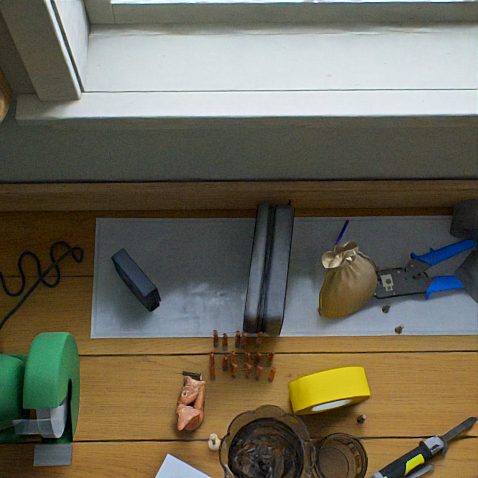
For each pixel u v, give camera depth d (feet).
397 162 4.489
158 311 4.633
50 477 4.292
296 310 4.645
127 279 4.347
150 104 3.692
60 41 3.251
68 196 4.659
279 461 4.021
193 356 4.543
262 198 4.724
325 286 4.364
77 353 4.274
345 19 3.844
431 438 4.309
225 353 4.557
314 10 3.773
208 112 3.678
